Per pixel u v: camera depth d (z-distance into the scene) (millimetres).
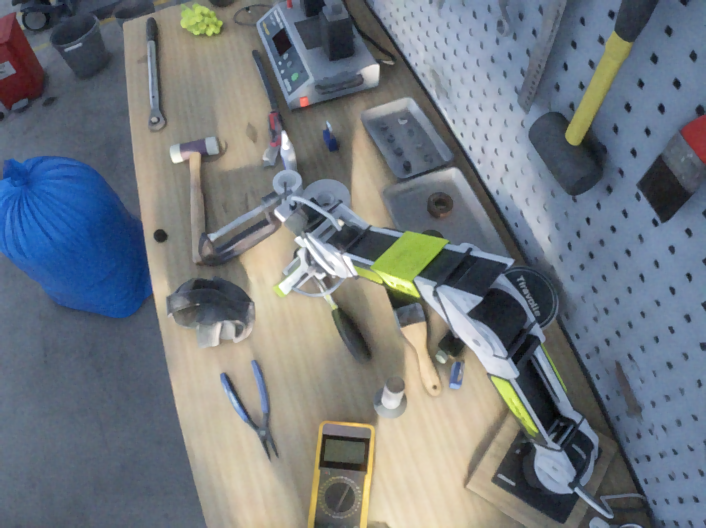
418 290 541
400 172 1025
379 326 875
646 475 648
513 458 731
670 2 378
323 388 828
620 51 422
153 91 1146
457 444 776
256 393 827
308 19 1157
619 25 405
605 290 656
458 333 536
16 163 1356
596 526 672
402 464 765
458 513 725
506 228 957
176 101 1154
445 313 521
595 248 652
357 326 876
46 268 1481
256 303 903
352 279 918
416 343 844
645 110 471
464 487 738
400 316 865
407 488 747
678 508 577
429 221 968
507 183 851
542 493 702
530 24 615
